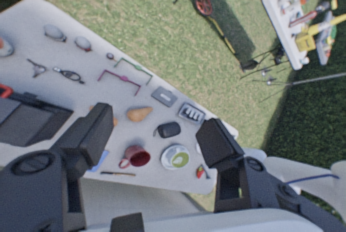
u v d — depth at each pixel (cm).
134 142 50.2
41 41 35.1
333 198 23.8
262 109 259.1
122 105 47.2
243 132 225.2
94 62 41.9
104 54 43.3
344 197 19.3
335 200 23.4
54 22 36.3
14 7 32.3
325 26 136.1
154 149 55.0
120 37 111.6
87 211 44.2
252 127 241.2
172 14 137.9
